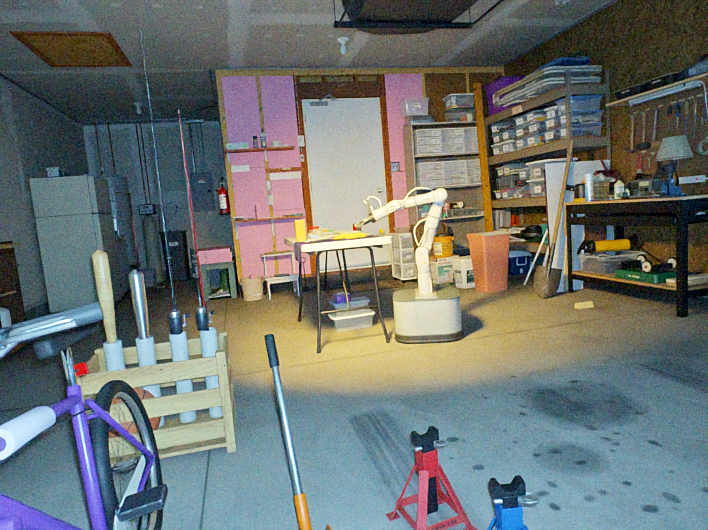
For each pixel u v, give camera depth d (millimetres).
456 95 5892
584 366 2548
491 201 5944
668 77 3726
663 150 3679
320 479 1676
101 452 1177
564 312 3732
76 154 7222
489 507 1449
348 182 5870
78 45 4360
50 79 5266
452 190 6192
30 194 5436
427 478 1333
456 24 2998
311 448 1902
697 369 2381
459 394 2314
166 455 1863
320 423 2121
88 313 742
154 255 7843
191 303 5567
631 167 4374
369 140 5883
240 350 3406
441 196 3207
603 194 4225
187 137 8085
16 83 5238
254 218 5644
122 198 7477
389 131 5933
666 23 3908
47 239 5441
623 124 4440
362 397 2375
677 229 3286
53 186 5406
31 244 5321
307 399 2407
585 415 1991
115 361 2044
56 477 1839
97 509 1084
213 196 8180
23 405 2653
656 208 3435
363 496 1556
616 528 1315
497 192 6371
